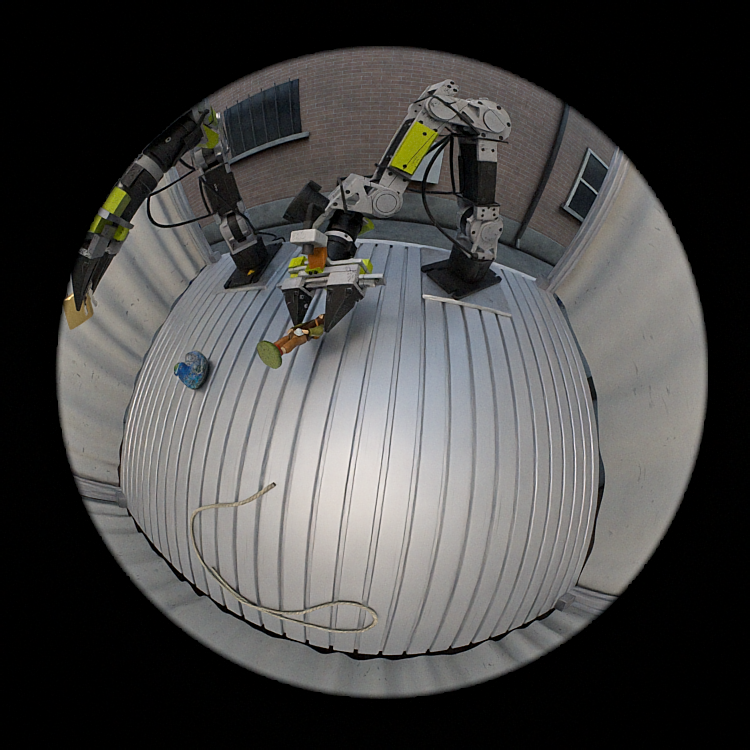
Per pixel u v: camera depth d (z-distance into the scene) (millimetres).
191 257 408
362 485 233
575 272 354
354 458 259
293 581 151
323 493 224
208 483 204
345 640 88
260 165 1238
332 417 274
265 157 1141
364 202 205
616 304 213
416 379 304
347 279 224
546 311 412
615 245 161
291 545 183
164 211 176
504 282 445
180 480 191
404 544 203
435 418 277
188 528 149
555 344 359
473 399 298
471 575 162
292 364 321
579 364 339
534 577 133
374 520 220
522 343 350
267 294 386
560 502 207
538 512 201
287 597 131
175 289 386
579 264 326
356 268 221
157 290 307
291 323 346
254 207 1868
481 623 99
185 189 971
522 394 298
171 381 276
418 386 299
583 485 210
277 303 371
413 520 212
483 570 165
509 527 196
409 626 114
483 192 195
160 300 327
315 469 238
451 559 180
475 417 280
